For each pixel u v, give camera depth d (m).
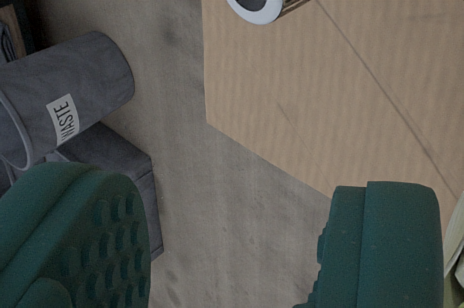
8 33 2.575
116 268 0.079
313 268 2.252
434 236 0.065
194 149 2.423
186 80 2.241
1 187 3.236
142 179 2.713
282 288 2.463
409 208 0.068
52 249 0.065
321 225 2.101
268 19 0.227
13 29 2.542
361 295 0.057
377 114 0.381
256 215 2.344
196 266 2.892
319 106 0.412
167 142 2.539
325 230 0.071
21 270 0.062
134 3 2.236
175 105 2.368
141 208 0.088
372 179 0.410
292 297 2.444
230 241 2.569
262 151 0.470
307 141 0.434
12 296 0.059
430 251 0.063
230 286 2.755
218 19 0.437
